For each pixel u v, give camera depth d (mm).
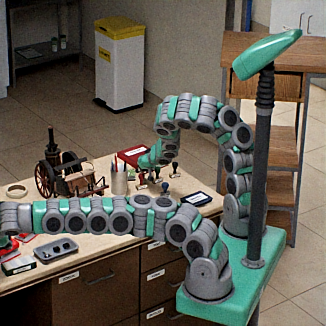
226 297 2917
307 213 5349
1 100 6808
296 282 4683
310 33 7102
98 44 6589
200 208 3640
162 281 3642
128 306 3570
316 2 6979
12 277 3157
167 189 3781
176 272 3676
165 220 2884
